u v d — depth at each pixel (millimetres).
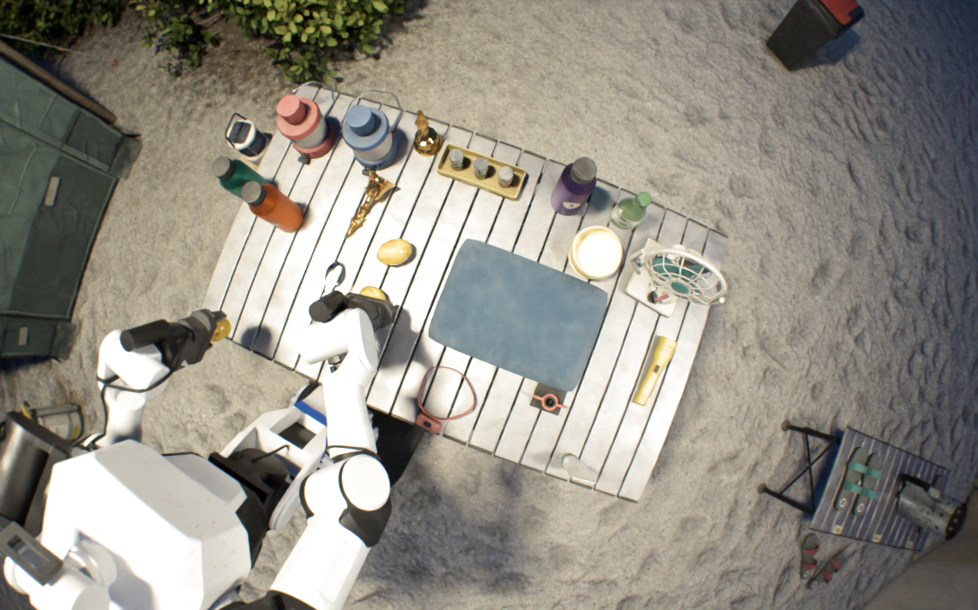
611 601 1615
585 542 1643
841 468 1215
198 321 750
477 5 1855
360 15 1548
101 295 1754
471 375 996
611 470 973
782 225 1749
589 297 980
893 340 1693
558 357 968
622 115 1797
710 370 1698
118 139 1676
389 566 1641
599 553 1637
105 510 353
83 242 1680
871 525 1188
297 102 863
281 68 1838
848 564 1591
